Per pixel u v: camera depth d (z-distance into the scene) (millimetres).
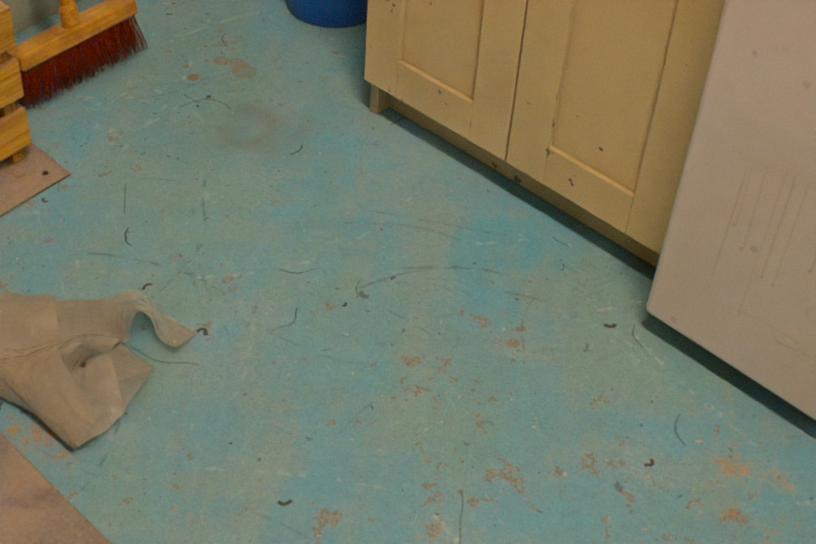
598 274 1764
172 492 1449
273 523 1427
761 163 1381
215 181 1865
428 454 1515
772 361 1527
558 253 1791
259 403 1558
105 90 2023
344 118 1996
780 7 1250
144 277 1709
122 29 2053
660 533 1443
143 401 1548
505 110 1762
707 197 1468
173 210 1813
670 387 1614
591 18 1567
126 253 1741
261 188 1859
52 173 1855
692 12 1436
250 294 1697
